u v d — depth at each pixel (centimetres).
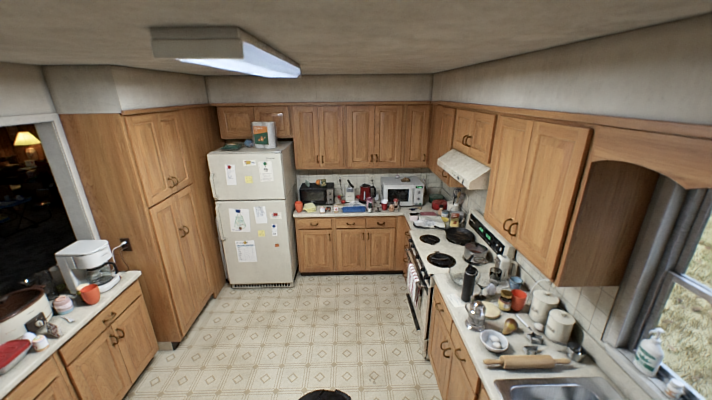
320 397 167.9
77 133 204.1
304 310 319.9
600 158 113.0
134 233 230.7
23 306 167.5
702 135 77.0
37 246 461.1
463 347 170.6
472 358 157.1
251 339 282.9
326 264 364.8
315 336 285.6
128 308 223.1
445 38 108.7
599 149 113.4
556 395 141.5
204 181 317.5
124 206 222.9
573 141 124.5
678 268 122.0
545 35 104.8
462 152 250.0
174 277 257.9
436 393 230.5
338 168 356.5
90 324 190.2
